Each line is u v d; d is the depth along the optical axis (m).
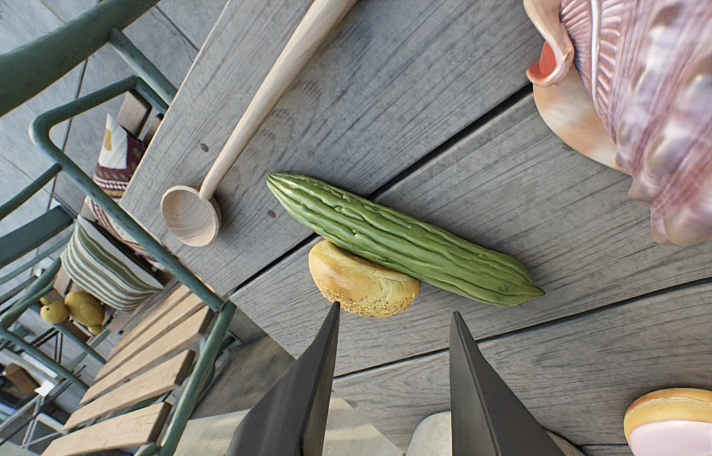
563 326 0.277
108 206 0.652
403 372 0.387
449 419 0.380
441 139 0.231
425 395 0.396
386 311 0.248
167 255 0.681
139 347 1.114
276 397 0.134
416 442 0.394
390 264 0.254
